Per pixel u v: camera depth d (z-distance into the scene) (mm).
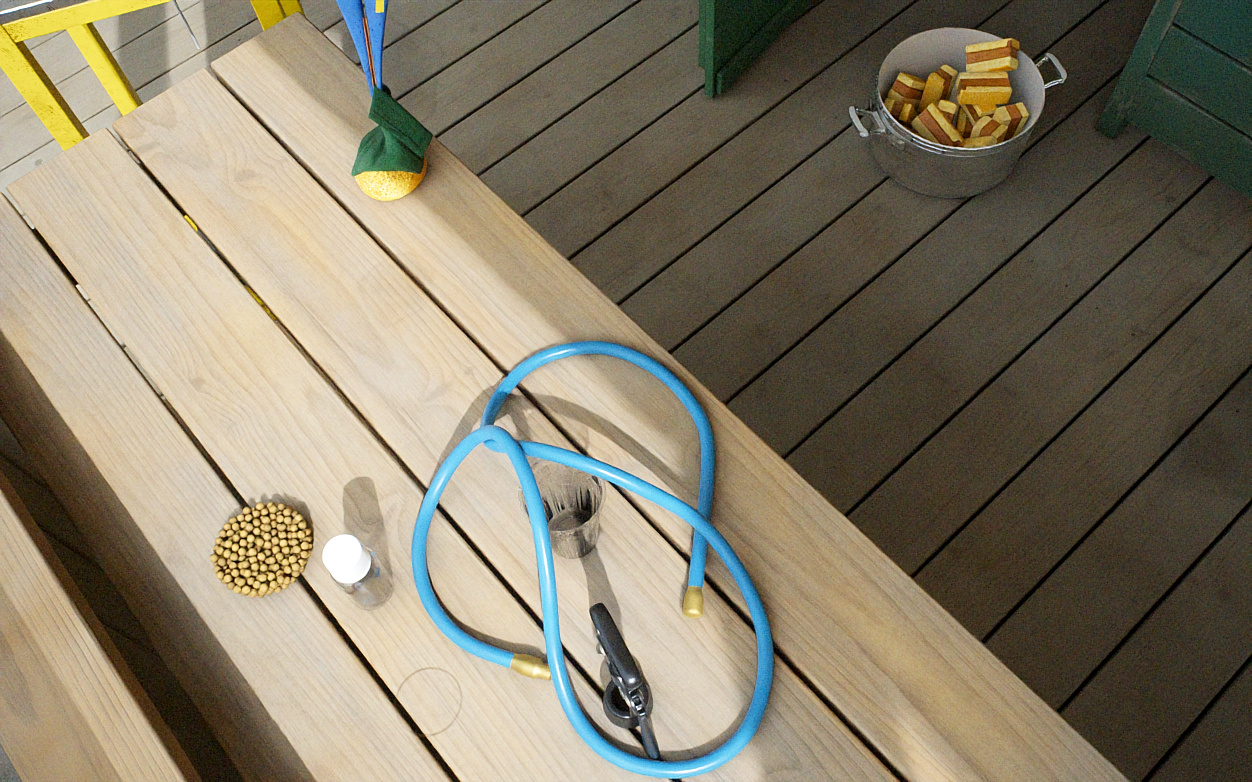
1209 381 1932
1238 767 1618
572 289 1067
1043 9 2399
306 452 995
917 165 2093
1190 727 1662
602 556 931
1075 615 1741
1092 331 1995
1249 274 2036
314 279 1091
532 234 1102
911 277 2074
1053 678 1695
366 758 859
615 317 1048
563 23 2461
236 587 917
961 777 828
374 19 1059
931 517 1837
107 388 1041
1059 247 2089
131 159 1183
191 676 900
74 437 1017
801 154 2237
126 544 961
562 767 847
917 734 845
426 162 1157
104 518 974
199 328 1069
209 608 928
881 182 2201
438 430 999
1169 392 1926
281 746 868
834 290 2069
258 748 868
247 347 1055
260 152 1178
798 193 2188
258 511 951
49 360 1061
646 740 809
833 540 926
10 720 779
